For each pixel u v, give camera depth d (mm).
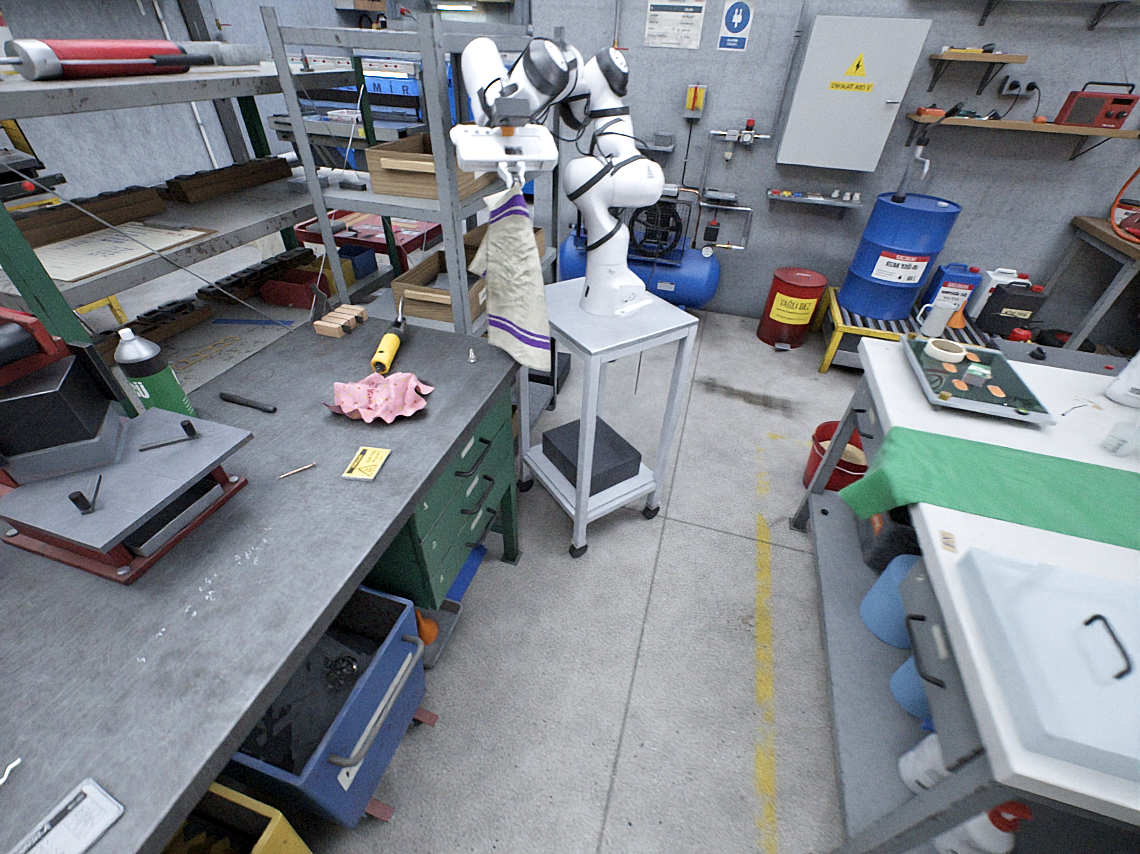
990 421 1178
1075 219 2581
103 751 537
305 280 1508
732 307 3414
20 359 635
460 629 1560
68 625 645
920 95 2495
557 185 1870
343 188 1296
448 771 1260
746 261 3208
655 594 1687
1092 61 2260
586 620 1601
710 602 1671
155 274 986
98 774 521
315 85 1253
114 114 3461
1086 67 2276
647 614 1627
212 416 995
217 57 1277
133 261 964
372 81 3810
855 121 2497
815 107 2510
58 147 3213
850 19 2284
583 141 3063
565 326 1347
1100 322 2850
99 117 3384
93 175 3420
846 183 2803
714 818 1206
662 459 1737
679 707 1404
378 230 1973
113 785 514
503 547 1815
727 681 1466
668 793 1242
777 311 2995
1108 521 935
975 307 2817
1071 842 1035
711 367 2882
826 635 1380
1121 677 640
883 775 1117
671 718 1380
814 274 2948
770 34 2520
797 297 2890
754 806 1228
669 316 1422
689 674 1478
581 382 2701
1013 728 640
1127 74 2253
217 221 1173
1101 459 1082
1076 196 2553
